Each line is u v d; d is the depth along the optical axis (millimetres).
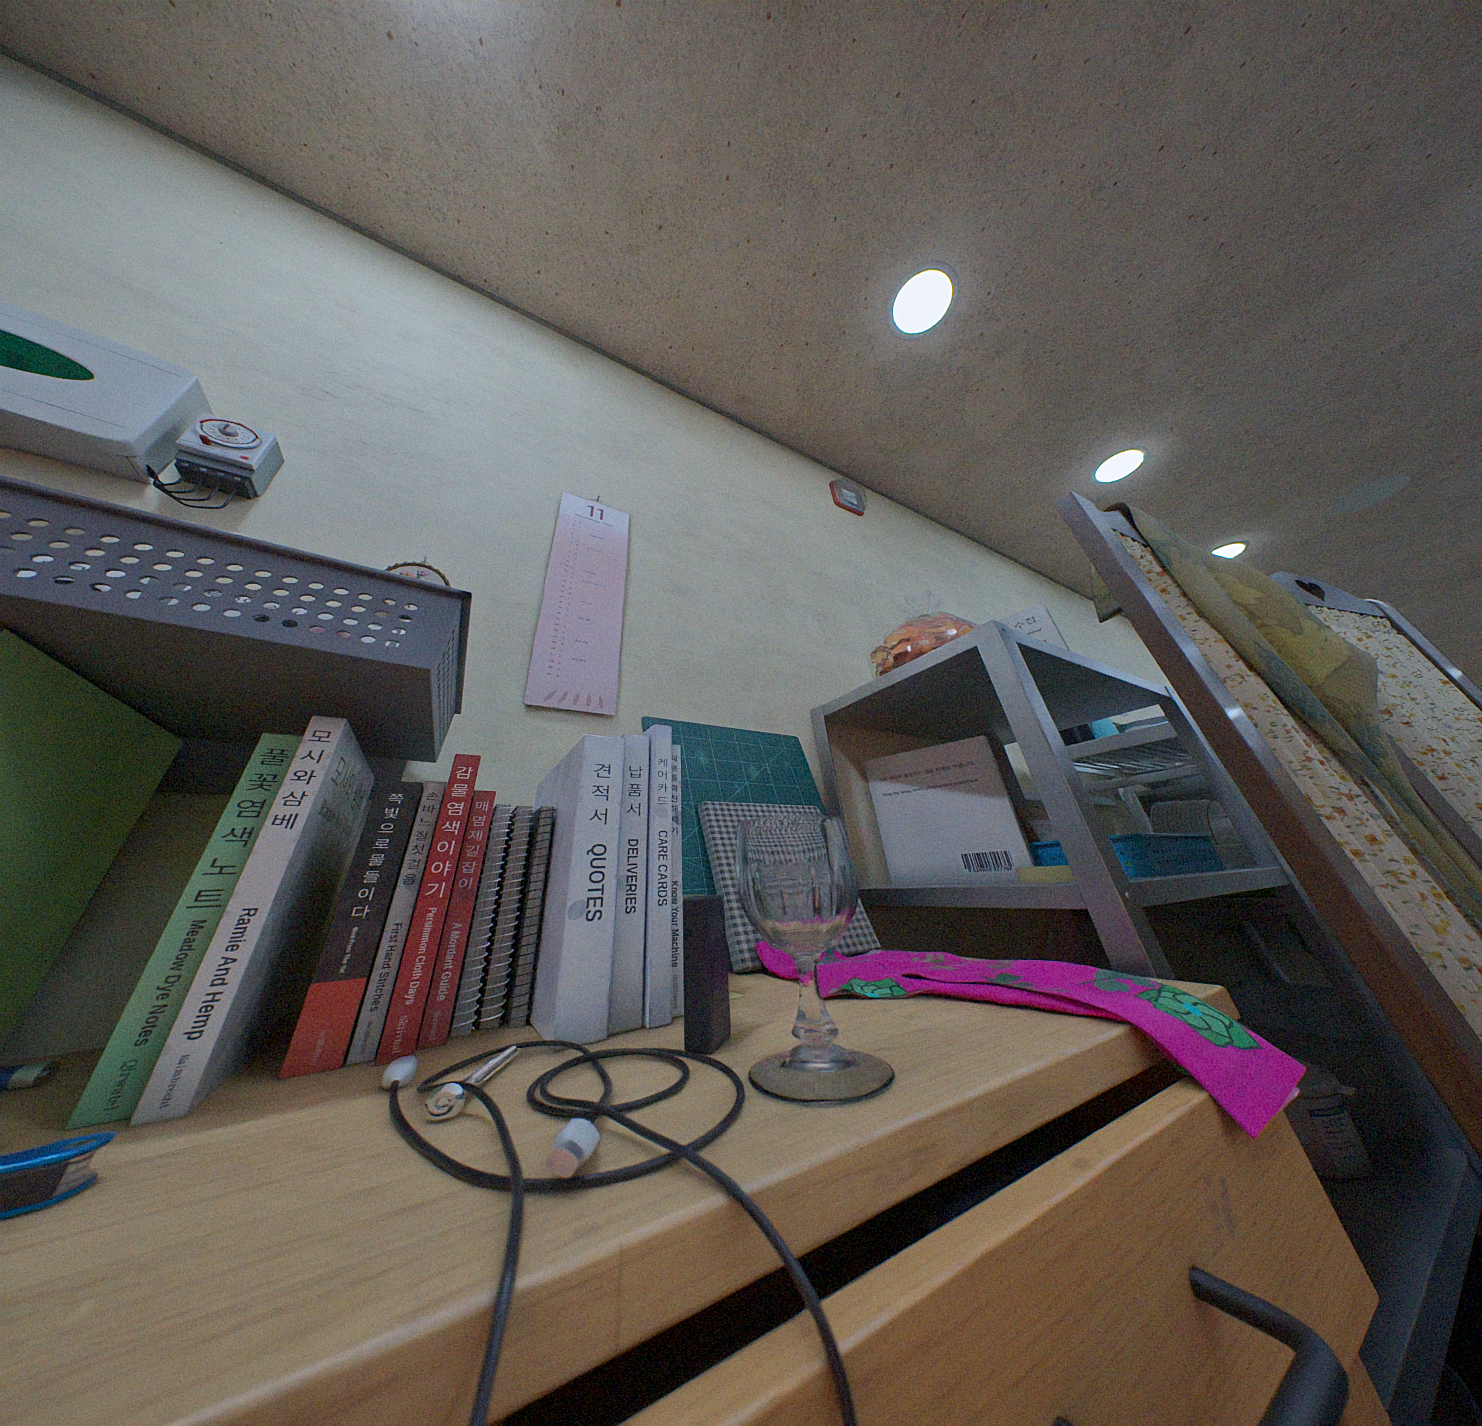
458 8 721
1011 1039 264
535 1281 117
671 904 363
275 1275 122
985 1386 133
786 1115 192
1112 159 910
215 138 832
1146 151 902
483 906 367
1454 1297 408
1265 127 880
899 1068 232
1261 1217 219
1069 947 962
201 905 262
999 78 810
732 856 587
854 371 1269
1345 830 380
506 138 848
